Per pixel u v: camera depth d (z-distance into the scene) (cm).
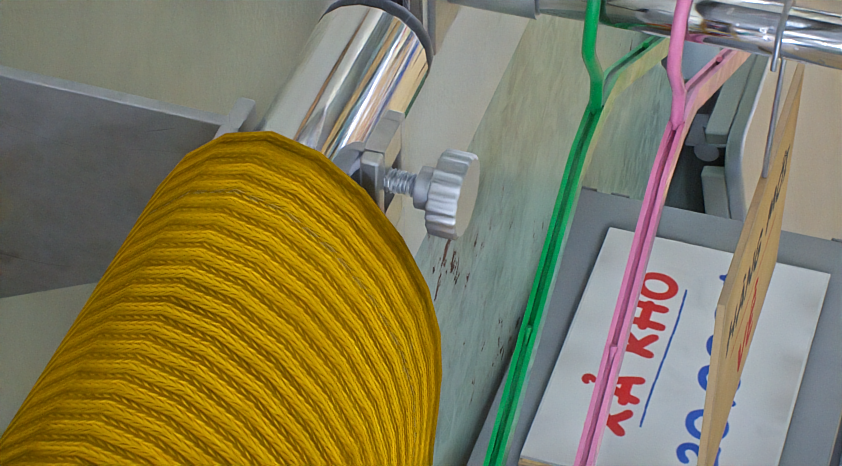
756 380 128.8
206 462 33.0
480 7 97.2
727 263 136.4
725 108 179.1
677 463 124.0
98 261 44.0
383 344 37.4
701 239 139.0
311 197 37.0
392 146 39.1
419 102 98.4
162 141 40.8
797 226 199.5
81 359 34.2
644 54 109.2
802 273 135.6
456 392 120.2
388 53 41.0
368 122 39.8
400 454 38.5
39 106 41.3
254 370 34.5
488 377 128.2
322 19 42.1
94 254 43.8
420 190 39.1
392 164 40.0
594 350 130.9
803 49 92.9
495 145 116.2
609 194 142.4
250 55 74.5
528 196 128.2
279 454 34.3
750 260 99.6
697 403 127.5
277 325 35.2
